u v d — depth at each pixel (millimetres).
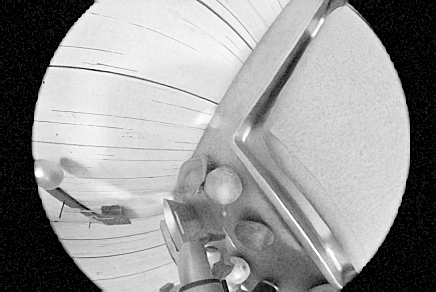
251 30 133
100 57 51
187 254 85
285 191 119
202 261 78
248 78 185
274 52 135
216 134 254
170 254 439
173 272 354
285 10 85
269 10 94
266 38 142
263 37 147
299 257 70
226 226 204
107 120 122
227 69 196
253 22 117
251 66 179
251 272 119
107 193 225
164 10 56
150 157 256
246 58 190
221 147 237
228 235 195
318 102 57
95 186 171
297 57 99
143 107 159
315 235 66
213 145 261
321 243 54
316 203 55
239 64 197
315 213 79
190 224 254
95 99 83
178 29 92
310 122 63
